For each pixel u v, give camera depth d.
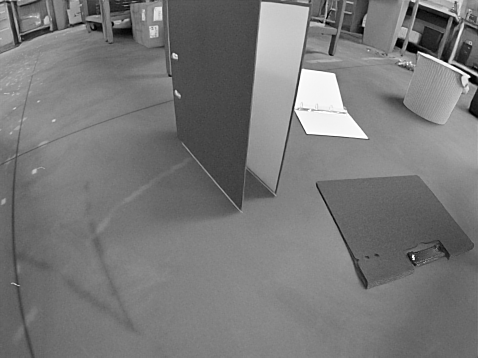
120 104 0.704
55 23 3.525
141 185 0.442
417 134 0.716
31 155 0.490
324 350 0.249
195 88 0.386
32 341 0.208
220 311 0.284
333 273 0.332
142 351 0.235
